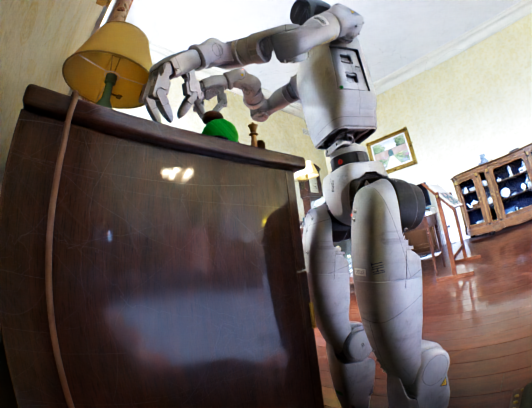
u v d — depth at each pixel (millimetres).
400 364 246
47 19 282
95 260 192
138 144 284
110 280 192
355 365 397
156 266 234
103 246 205
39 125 204
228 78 750
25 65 247
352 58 610
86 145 237
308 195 4854
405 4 3704
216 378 198
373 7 3732
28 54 246
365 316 310
